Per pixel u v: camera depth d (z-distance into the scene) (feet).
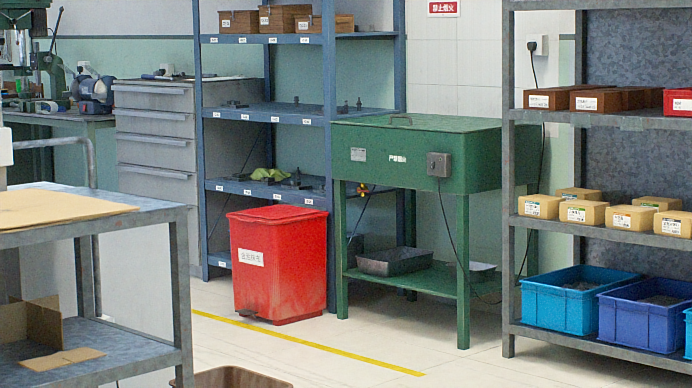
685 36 14.399
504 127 14.567
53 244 11.001
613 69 15.199
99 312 10.954
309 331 16.445
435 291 15.654
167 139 19.784
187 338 9.792
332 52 16.857
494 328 16.401
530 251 16.210
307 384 14.086
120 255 11.516
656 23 14.668
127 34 23.306
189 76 21.487
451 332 16.241
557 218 14.375
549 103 14.153
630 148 15.150
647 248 15.137
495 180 15.414
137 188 20.799
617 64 15.147
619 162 15.295
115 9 23.514
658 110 13.869
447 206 17.633
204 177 19.491
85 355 9.586
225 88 19.737
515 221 14.611
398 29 17.756
